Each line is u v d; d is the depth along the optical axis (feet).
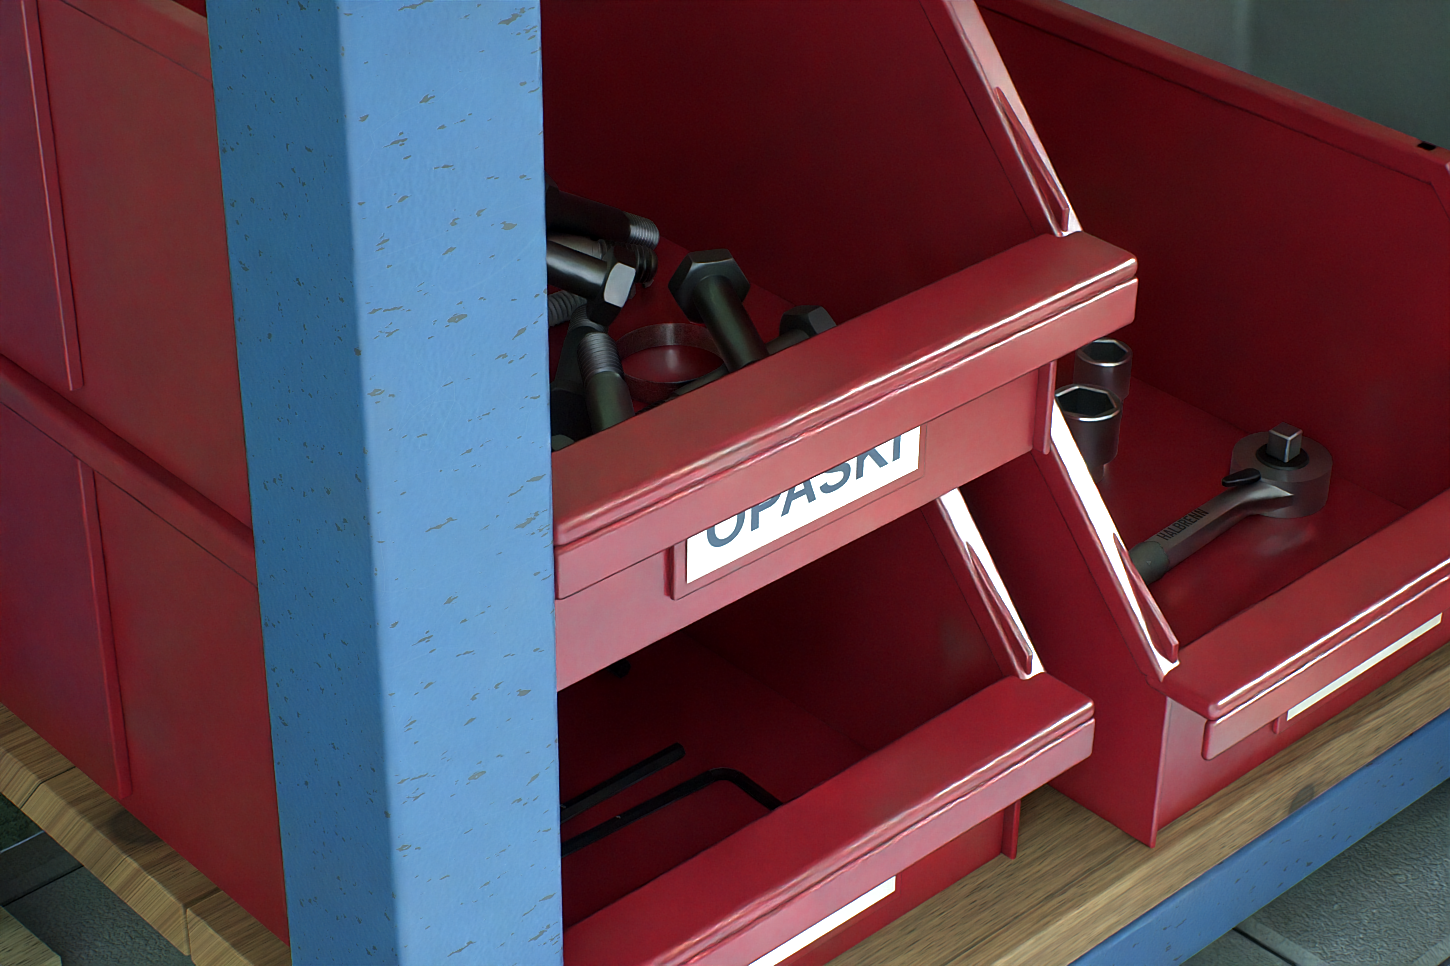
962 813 2.749
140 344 2.640
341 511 2.016
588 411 2.592
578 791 3.040
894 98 2.714
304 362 1.980
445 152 1.894
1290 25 4.461
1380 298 3.453
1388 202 3.392
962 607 2.903
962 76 2.626
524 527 2.095
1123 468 3.612
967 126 2.654
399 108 1.851
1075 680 3.004
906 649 2.997
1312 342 3.558
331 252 1.900
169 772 2.926
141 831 3.016
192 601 2.743
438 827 2.163
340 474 1.998
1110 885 2.960
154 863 2.971
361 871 2.194
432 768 2.131
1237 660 2.898
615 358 2.629
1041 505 2.946
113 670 2.925
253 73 1.893
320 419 1.991
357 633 2.062
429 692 2.095
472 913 2.232
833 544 2.583
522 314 2.005
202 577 2.709
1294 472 3.509
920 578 2.937
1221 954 3.564
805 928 2.640
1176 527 3.411
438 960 2.227
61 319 2.709
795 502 2.503
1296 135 3.460
